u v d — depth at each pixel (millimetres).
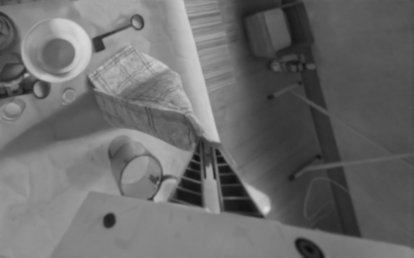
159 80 357
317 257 67
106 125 424
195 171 137
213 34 1289
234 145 1254
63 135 393
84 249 79
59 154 386
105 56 441
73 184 389
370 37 1180
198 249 74
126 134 438
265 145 1347
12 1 399
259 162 1311
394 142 1181
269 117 1390
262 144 1338
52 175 378
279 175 1361
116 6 464
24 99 376
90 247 80
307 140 1504
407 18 1043
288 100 1480
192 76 491
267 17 1380
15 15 387
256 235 77
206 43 1261
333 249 69
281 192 1350
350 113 1339
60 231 372
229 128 1255
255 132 1328
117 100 299
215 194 478
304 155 1474
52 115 390
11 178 355
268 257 69
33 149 372
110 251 77
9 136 361
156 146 461
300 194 1412
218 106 1244
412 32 1038
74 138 399
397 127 1158
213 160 148
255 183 1279
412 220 1182
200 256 72
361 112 1287
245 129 1301
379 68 1173
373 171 1295
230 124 1261
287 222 1338
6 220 345
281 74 1486
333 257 67
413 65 1058
